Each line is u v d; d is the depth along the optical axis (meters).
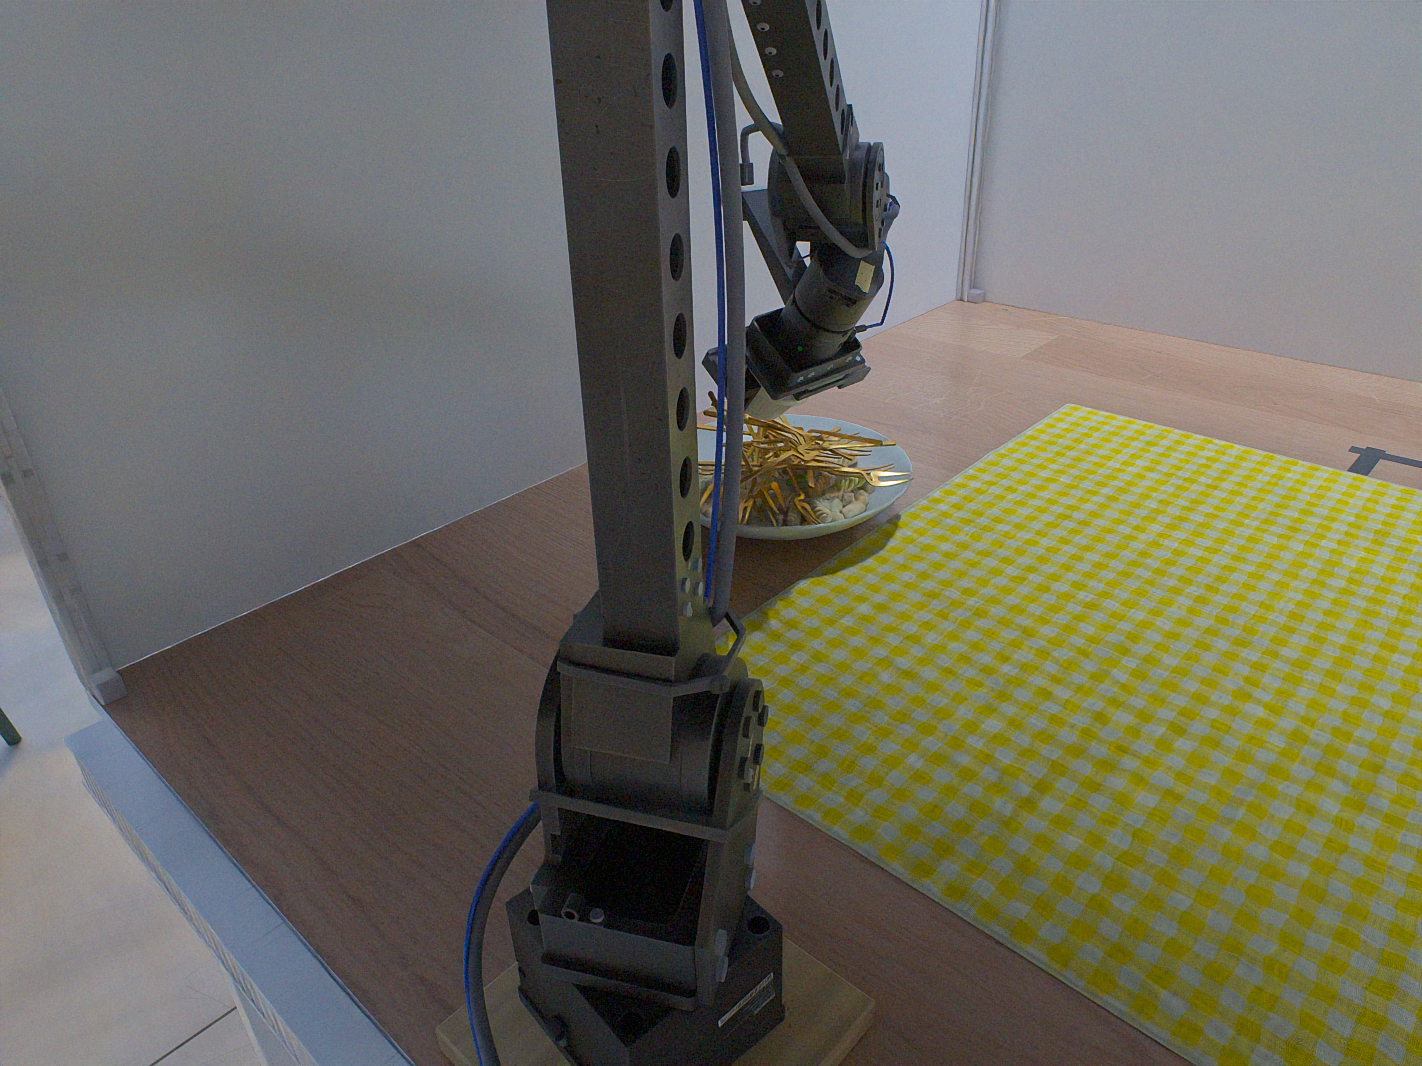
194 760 0.663
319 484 0.835
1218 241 1.285
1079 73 1.322
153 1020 1.397
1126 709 0.678
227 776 0.648
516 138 0.875
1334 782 0.611
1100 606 0.789
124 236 0.669
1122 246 1.370
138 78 0.647
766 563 0.866
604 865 0.441
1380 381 1.199
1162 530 0.894
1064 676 0.712
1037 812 0.597
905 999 0.491
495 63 0.837
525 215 0.907
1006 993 0.492
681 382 0.349
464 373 0.910
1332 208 1.185
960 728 0.666
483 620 0.801
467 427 0.932
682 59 0.313
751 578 0.845
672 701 0.381
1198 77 1.229
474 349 0.910
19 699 2.061
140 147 0.660
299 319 0.778
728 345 0.382
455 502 0.948
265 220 0.736
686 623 0.389
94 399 0.686
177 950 1.500
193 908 0.561
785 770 0.636
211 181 0.699
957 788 0.617
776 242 0.731
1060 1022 0.478
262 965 0.523
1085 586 0.816
